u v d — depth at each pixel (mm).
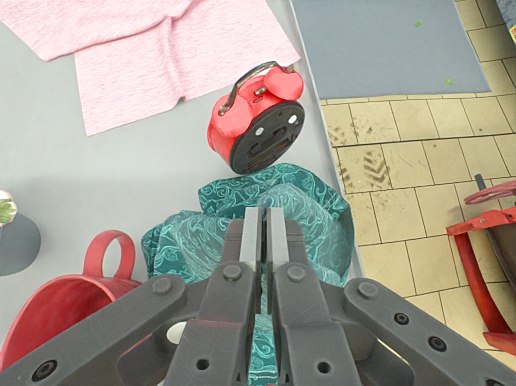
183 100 356
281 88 236
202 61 373
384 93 1401
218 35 387
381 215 1217
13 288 283
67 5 406
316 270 183
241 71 369
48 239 300
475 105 1406
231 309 71
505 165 1302
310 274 81
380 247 1175
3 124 343
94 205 312
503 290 1123
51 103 353
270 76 239
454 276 1138
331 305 78
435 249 1174
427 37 1538
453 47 1517
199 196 306
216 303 73
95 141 337
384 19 1569
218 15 399
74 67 371
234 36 387
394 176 1274
